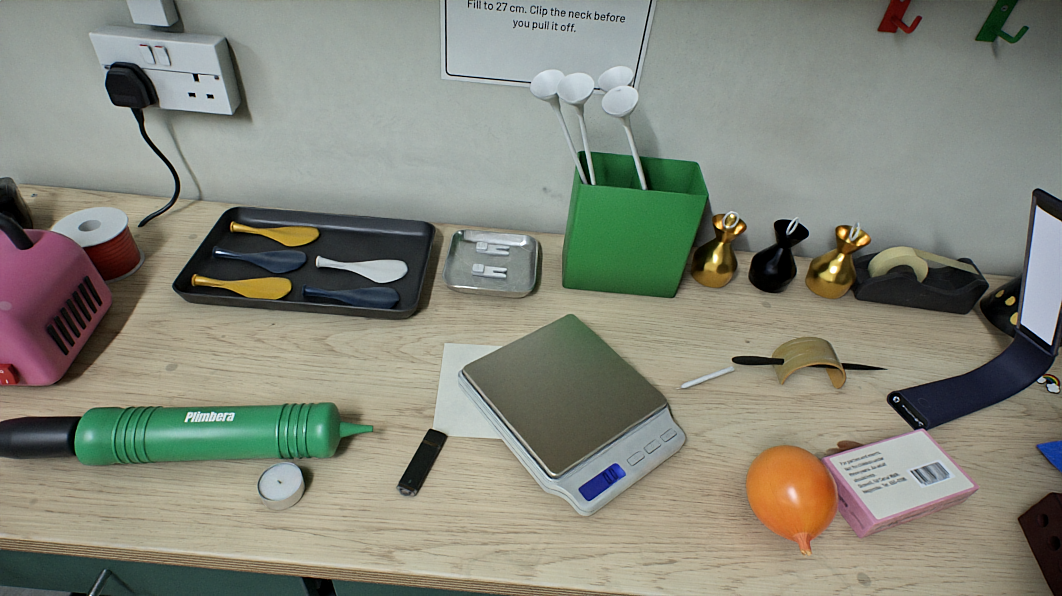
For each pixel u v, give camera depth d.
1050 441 0.650
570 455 0.556
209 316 0.697
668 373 0.683
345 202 0.859
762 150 0.768
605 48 0.693
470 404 0.630
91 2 0.693
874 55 0.682
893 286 0.781
